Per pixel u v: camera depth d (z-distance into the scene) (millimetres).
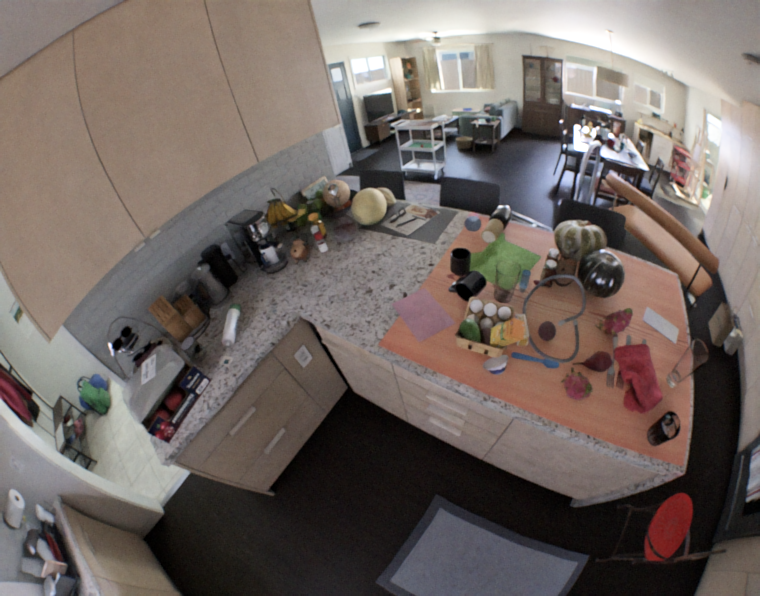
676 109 2504
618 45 1942
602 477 683
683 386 534
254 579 975
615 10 632
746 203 766
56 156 339
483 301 857
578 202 1180
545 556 870
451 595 847
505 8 1782
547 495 1107
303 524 1229
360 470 1423
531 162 3948
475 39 4461
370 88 5234
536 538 962
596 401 624
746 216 821
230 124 849
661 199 2773
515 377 741
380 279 1144
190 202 845
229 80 755
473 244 1196
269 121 978
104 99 405
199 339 1095
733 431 634
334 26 2398
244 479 1118
